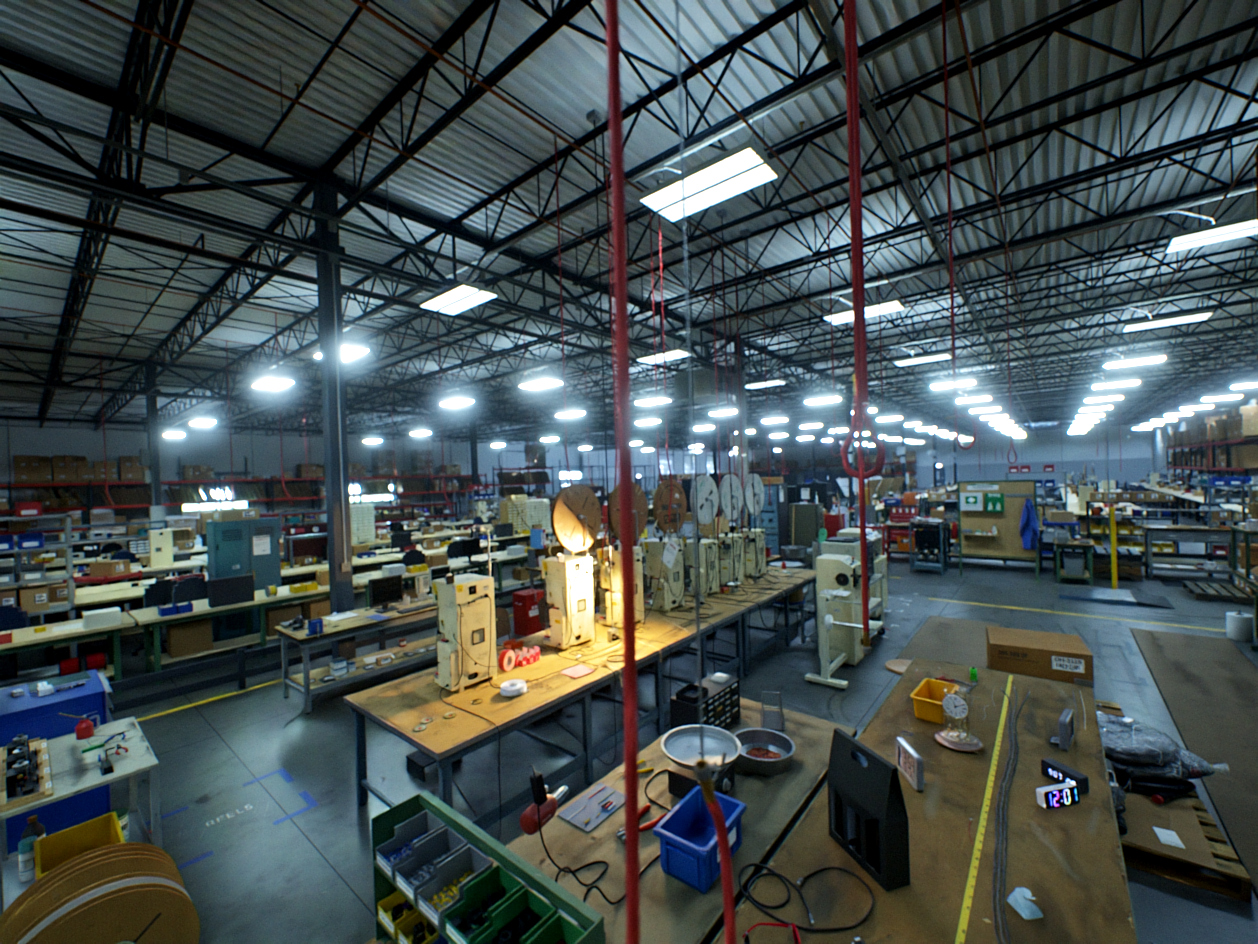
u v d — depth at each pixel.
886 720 2.690
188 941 2.117
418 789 3.708
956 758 2.317
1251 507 5.586
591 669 3.840
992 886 1.600
